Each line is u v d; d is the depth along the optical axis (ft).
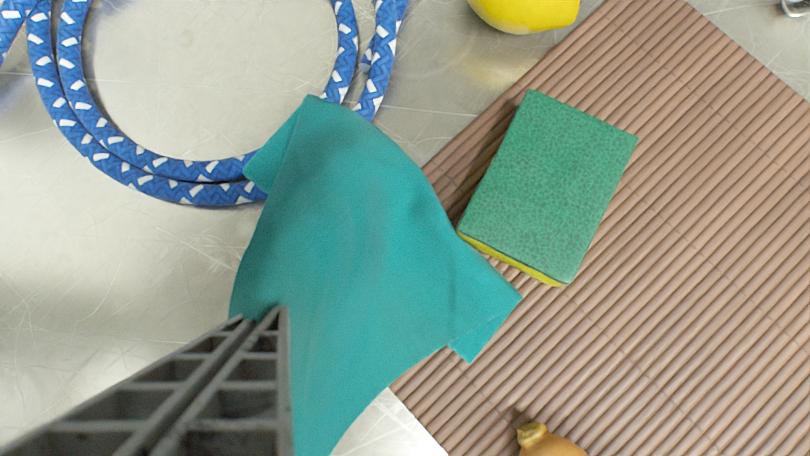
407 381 0.748
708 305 0.751
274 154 0.792
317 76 0.859
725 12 0.851
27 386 0.777
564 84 0.829
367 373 0.697
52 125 0.862
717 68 0.824
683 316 0.750
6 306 0.803
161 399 0.306
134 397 0.305
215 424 0.263
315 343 0.576
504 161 0.727
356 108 0.801
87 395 0.771
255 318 0.431
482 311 0.722
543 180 0.719
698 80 0.821
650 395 0.730
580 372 0.740
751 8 0.851
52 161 0.849
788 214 0.773
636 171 0.796
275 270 0.506
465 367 0.748
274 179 0.785
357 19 0.877
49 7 0.890
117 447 0.260
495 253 0.742
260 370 0.353
